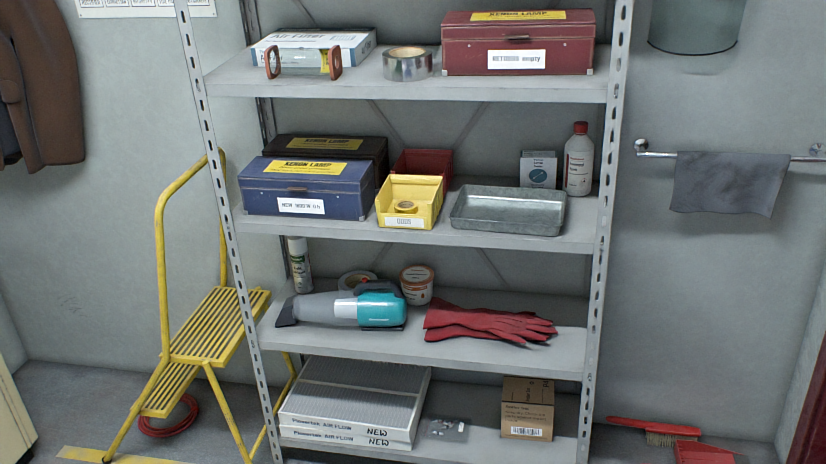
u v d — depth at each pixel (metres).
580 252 1.597
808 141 1.698
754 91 1.667
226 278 2.268
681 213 1.861
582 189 1.765
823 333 1.822
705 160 1.702
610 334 2.102
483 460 2.025
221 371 2.548
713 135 1.740
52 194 2.300
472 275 2.103
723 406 2.145
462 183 1.884
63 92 2.016
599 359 2.157
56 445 2.339
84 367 2.686
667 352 2.090
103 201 2.268
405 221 1.670
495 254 2.049
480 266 2.081
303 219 1.758
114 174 2.204
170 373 2.270
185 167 2.132
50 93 2.025
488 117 1.843
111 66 2.011
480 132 1.869
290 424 2.128
